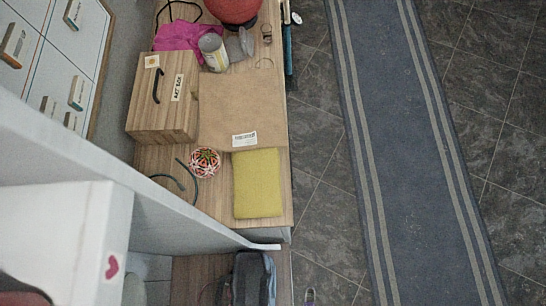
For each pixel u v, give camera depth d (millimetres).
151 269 985
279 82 1026
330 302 1500
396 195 1677
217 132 956
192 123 933
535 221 1607
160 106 885
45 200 248
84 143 221
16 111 168
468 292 1492
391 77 1952
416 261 1551
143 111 881
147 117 873
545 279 1507
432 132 1805
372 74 1965
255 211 844
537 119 1818
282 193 888
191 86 919
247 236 1087
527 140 1772
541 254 1548
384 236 1601
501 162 1729
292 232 1628
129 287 583
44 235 238
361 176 1723
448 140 1783
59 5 650
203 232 588
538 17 2094
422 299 1488
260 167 896
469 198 1658
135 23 1014
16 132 168
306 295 1500
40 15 598
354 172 1733
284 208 872
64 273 227
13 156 198
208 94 1004
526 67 1952
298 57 2037
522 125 1807
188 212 432
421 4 2172
